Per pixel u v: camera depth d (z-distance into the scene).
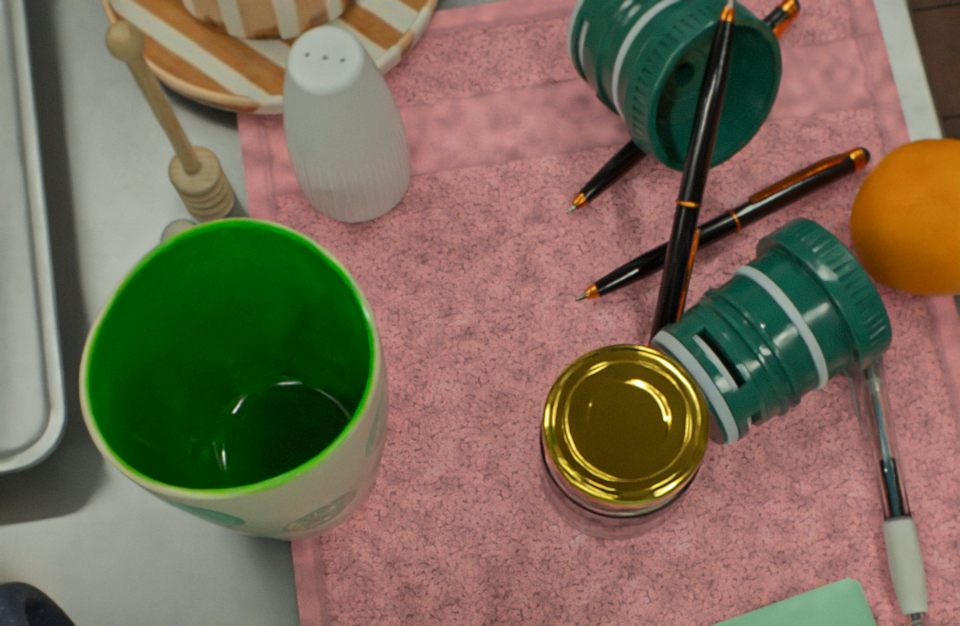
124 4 0.501
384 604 0.448
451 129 0.492
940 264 0.432
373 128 0.433
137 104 0.500
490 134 0.491
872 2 0.505
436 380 0.467
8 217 0.486
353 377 0.442
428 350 0.470
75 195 0.491
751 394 0.420
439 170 0.488
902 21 0.507
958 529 0.453
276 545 0.457
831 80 0.496
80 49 0.506
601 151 0.489
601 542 0.453
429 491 0.457
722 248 0.480
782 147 0.490
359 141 0.434
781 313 0.416
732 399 0.418
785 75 0.497
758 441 0.461
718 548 0.452
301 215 0.484
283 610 0.451
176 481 0.411
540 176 0.487
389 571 0.450
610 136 0.491
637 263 0.467
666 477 0.394
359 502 0.438
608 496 0.395
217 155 0.495
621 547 0.452
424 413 0.464
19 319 0.476
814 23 0.502
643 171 0.487
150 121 0.498
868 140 0.490
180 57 0.494
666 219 0.483
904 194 0.426
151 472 0.389
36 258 0.457
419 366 0.469
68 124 0.498
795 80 0.496
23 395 0.469
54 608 0.408
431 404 0.465
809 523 0.454
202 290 0.403
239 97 0.481
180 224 0.396
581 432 0.399
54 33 0.508
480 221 0.483
